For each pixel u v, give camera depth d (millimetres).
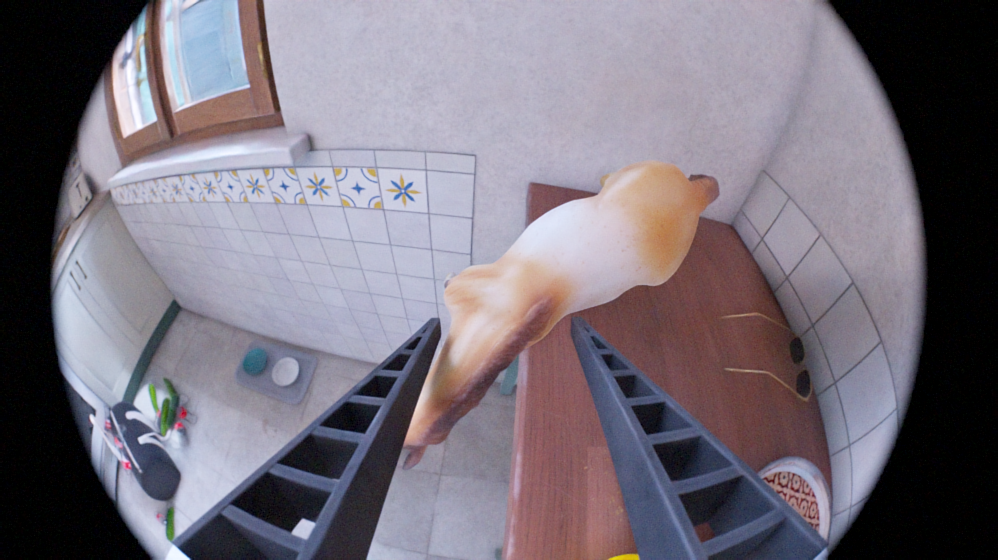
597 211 113
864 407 145
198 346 1097
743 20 236
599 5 291
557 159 487
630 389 80
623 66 352
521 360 300
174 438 758
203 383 980
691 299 356
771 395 255
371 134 481
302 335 1113
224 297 999
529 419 246
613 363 91
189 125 456
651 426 67
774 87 294
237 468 783
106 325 621
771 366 284
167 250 813
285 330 1109
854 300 204
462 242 645
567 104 413
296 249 723
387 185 553
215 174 542
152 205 627
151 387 835
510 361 111
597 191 522
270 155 436
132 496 413
